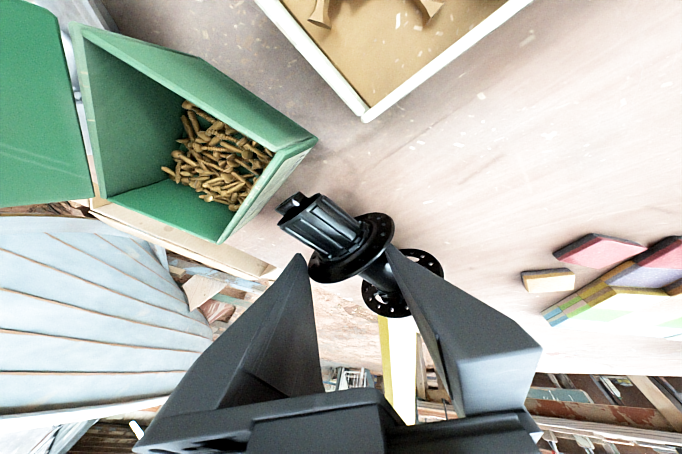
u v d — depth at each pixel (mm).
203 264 1809
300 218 90
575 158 97
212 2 74
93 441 3946
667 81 73
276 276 437
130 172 104
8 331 440
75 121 70
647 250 132
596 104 81
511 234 139
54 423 490
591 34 67
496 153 100
